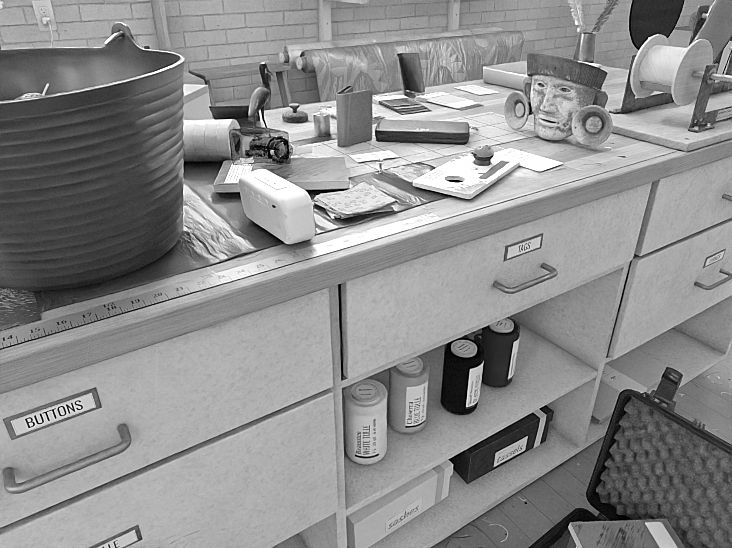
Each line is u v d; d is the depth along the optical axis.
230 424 0.773
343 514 1.037
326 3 2.960
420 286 0.873
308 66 2.726
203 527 0.825
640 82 1.238
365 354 0.866
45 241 0.605
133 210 0.644
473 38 3.212
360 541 1.225
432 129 1.172
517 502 1.499
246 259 0.730
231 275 0.693
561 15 4.008
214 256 0.734
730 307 1.801
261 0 2.830
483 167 1.012
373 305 0.833
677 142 1.127
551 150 1.134
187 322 0.646
